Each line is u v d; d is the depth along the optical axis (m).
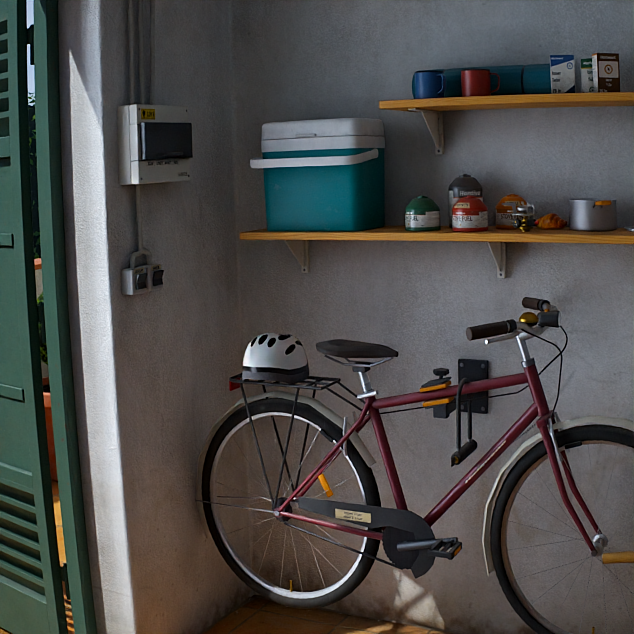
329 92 3.231
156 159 2.952
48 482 3.002
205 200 3.285
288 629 3.336
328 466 3.072
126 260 2.914
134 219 2.941
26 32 2.836
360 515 2.922
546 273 2.965
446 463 3.198
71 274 2.915
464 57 2.997
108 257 2.843
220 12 3.316
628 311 2.853
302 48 3.256
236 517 3.519
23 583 3.184
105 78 2.786
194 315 3.251
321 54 3.226
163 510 3.112
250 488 3.575
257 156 3.390
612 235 2.560
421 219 2.868
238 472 3.522
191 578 3.260
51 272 2.882
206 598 3.347
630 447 2.552
